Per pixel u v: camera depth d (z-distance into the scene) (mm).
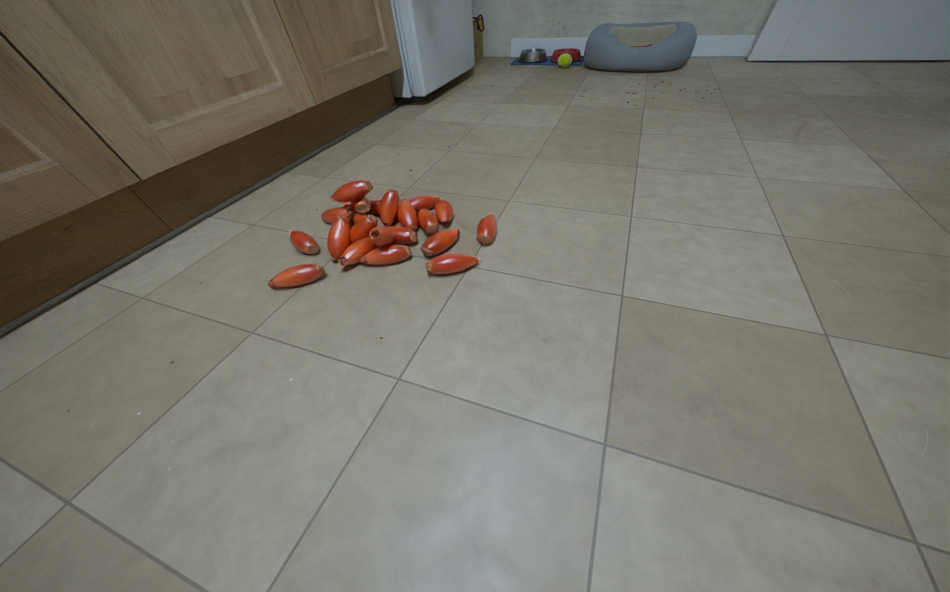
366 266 602
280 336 494
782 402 379
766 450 344
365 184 634
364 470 352
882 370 400
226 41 658
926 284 494
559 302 511
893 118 952
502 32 1865
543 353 445
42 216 494
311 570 295
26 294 543
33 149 474
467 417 388
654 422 371
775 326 455
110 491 352
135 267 641
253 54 711
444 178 841
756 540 292
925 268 518
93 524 330
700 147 886
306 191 833
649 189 742
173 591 290
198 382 444
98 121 523
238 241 686
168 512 334
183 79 610
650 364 424
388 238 560
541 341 460
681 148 888
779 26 1397
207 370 457
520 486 333
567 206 710
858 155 801
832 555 282
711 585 273
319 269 563
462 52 1449
